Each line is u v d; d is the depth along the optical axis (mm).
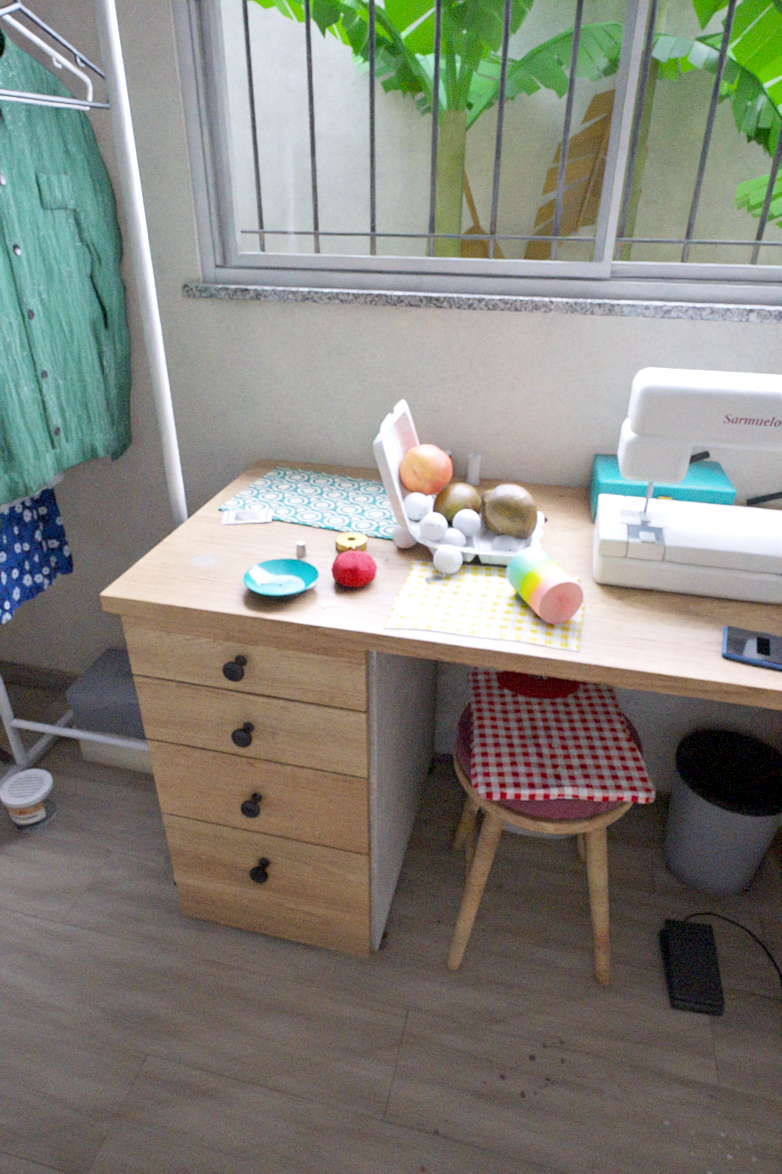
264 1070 1205
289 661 1045
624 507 1139
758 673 892
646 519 1073
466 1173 1083
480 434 1427
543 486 1422
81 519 1766
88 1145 1112
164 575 1101
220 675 1090
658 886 1521
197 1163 1092
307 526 1256
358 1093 1176
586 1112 1154
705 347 1258
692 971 1313
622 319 1268
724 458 1338
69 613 1926
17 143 1119
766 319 1197
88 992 1318
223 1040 1247
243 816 1234
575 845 1613
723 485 1215
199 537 1216
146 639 1091
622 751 1180
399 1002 1305
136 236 1084
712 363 1267
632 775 1133
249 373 1481
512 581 1029
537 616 1003
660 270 1258
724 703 1564
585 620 996
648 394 974
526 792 1102
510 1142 1117
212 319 1446
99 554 1805
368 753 1108
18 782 1625
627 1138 1123
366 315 1370
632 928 1436
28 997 1310
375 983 1336
